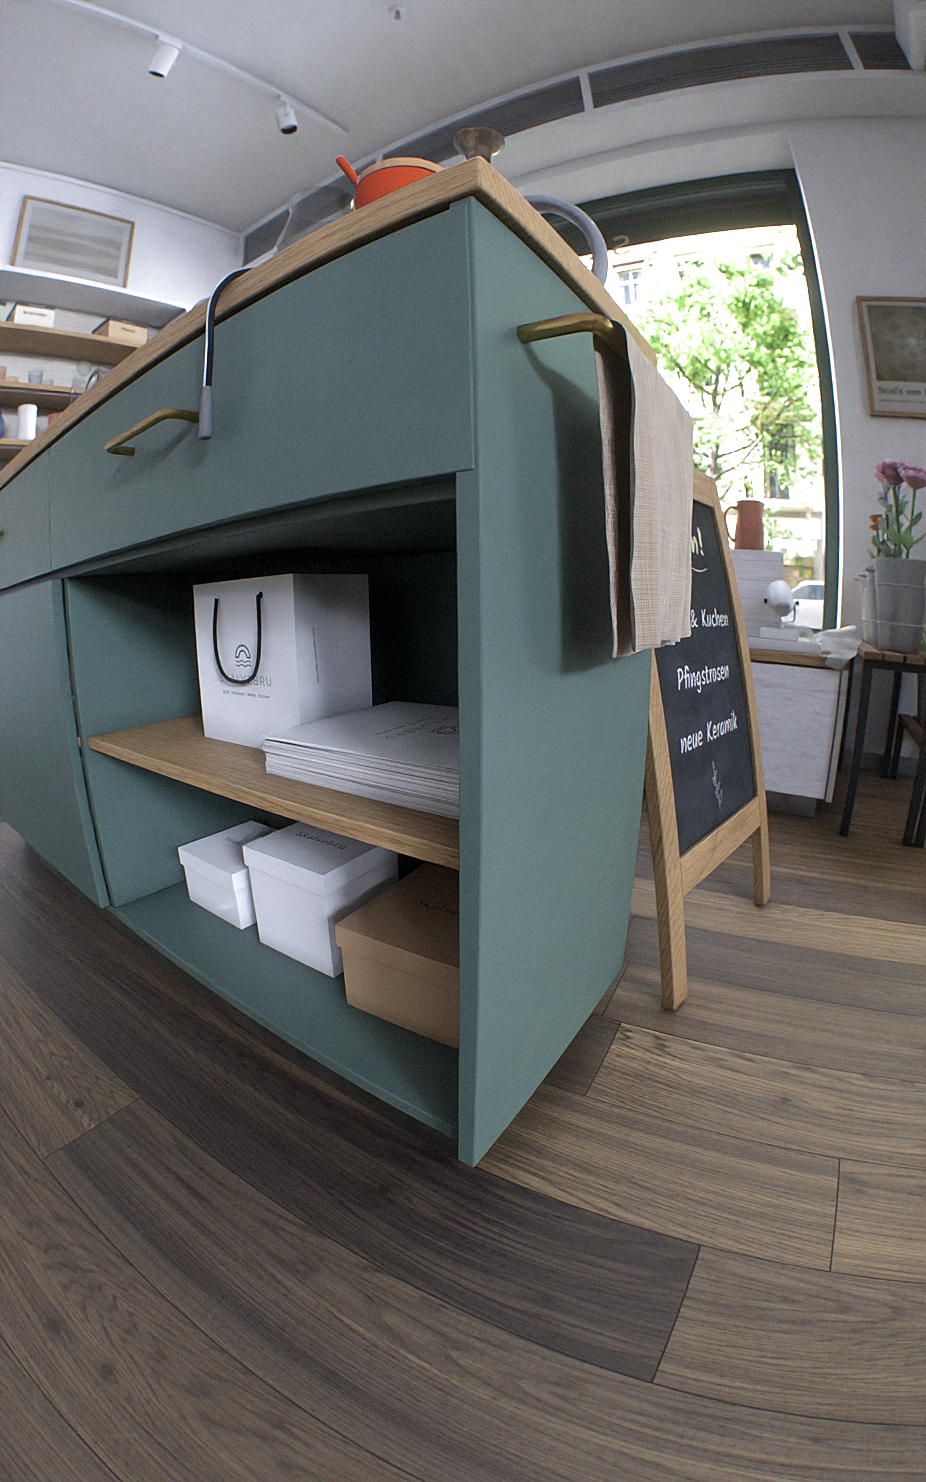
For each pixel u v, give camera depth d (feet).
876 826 4.562
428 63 5.019
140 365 1.708
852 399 5.366
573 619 1.531
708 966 2.911
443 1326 1.184
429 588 2.709
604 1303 1.218
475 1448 0.798
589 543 1.571
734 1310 1.101
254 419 1.420
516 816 1.394
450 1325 1.187
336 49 4.605
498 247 1.028
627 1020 2.555
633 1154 1.789
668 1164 1.718
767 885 3.489
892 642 4.031
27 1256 1.189
